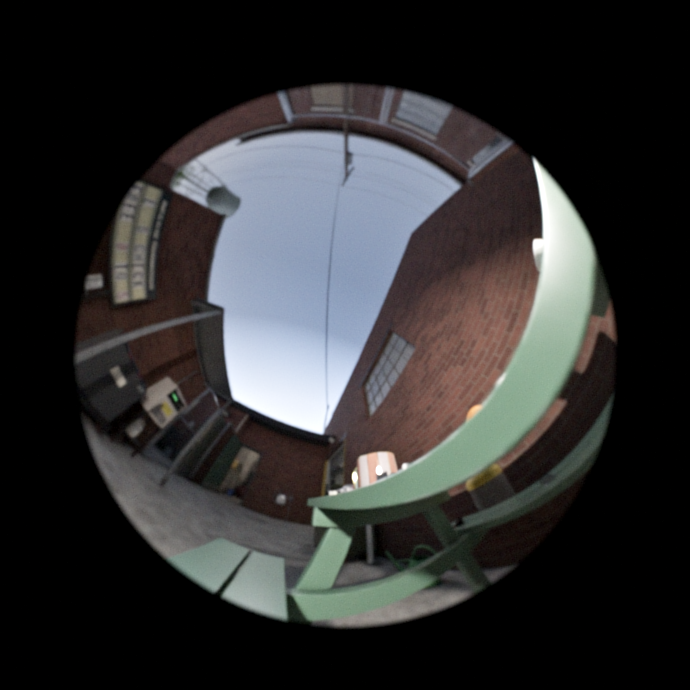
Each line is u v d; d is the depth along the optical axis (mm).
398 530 458
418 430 1087
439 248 1422
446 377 1009
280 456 3485
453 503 330
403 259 3179
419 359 1531
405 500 58
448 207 1014
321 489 2900
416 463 75
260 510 1510
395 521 567
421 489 54
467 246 820
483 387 597
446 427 791
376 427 1921
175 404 767
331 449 3893
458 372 883
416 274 2168
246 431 3642
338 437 3700
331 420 5855
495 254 475
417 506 249
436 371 1170
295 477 3000
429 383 1217
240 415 3709
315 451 4269
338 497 152
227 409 3561
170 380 778
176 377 958
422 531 311
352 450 2359
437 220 1433
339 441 3423
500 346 517
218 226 745
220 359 1452
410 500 55
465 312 916
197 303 1010
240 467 3049
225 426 2513
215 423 2190
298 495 2448
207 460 1498
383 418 1845
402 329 2257
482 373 637
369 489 104
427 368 1328
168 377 775
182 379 1091
